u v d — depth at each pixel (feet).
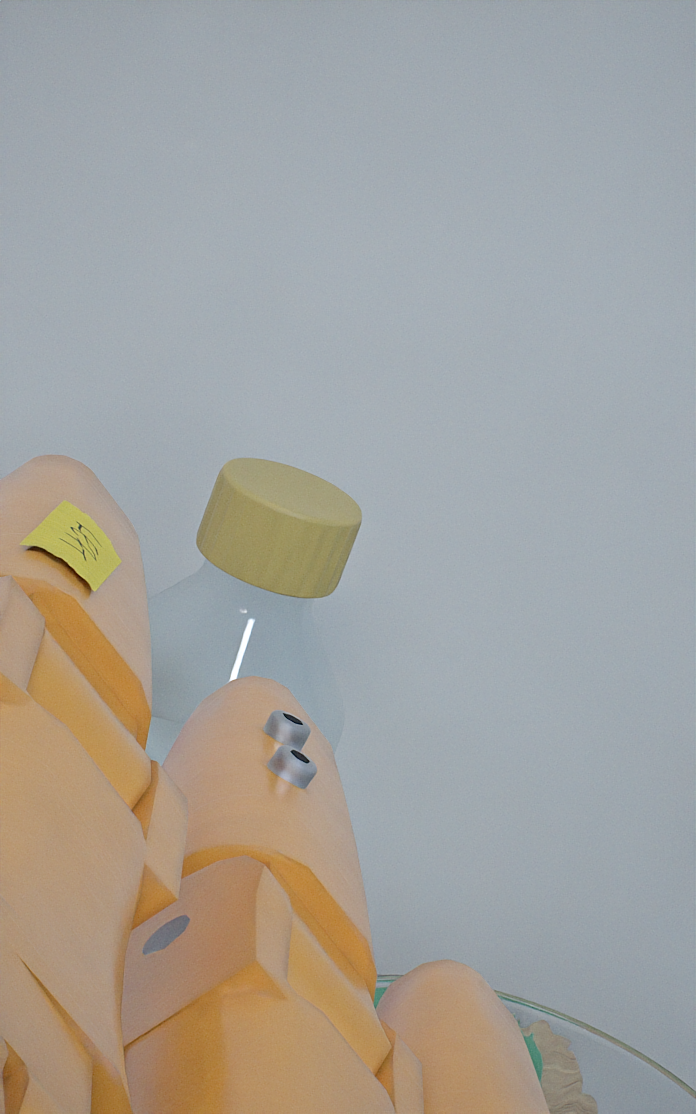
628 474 2.221
